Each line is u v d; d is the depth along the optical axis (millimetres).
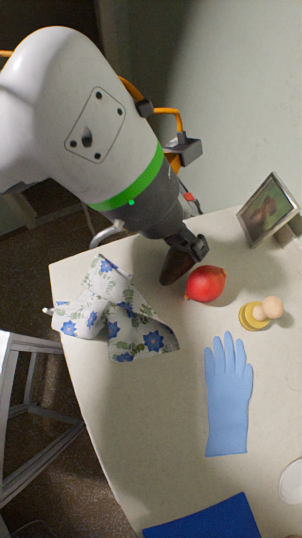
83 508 759
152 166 156
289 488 215
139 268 410
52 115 89
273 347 336
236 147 452
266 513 201
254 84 296
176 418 293
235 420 281
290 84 229
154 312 355
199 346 344
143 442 277
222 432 276
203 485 240
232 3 193
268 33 192
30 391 956
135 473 253
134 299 359
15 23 881
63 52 66
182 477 248
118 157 131
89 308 363
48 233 1565
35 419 993
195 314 368
